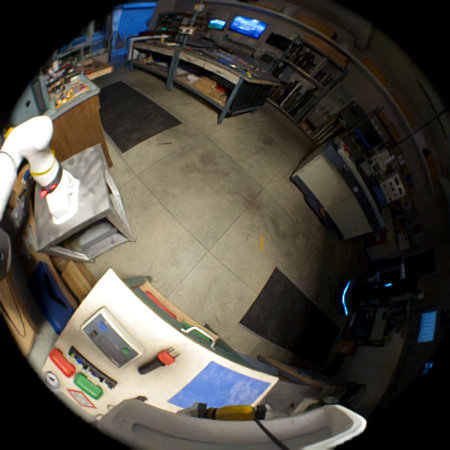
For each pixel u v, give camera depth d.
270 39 1.509
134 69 1.589
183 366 0.254
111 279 0.265
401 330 0.759
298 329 1.275
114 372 0.166
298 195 1.878
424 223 1.755
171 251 1.083
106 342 0.177
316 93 2.205
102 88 1.174
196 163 1.409
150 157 1.232
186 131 1.495
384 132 1.698
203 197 1.326
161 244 1.067
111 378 0.149
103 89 1.179
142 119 1.314
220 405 0.221
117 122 1.170
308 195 1.797
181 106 1.614
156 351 0.247
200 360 0.277
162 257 1.041
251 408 0.071
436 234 1.404
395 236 1.724
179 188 1.261
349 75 1.362
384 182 1.205
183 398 0.202
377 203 1.238
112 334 0.193
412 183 1.699
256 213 1.499
